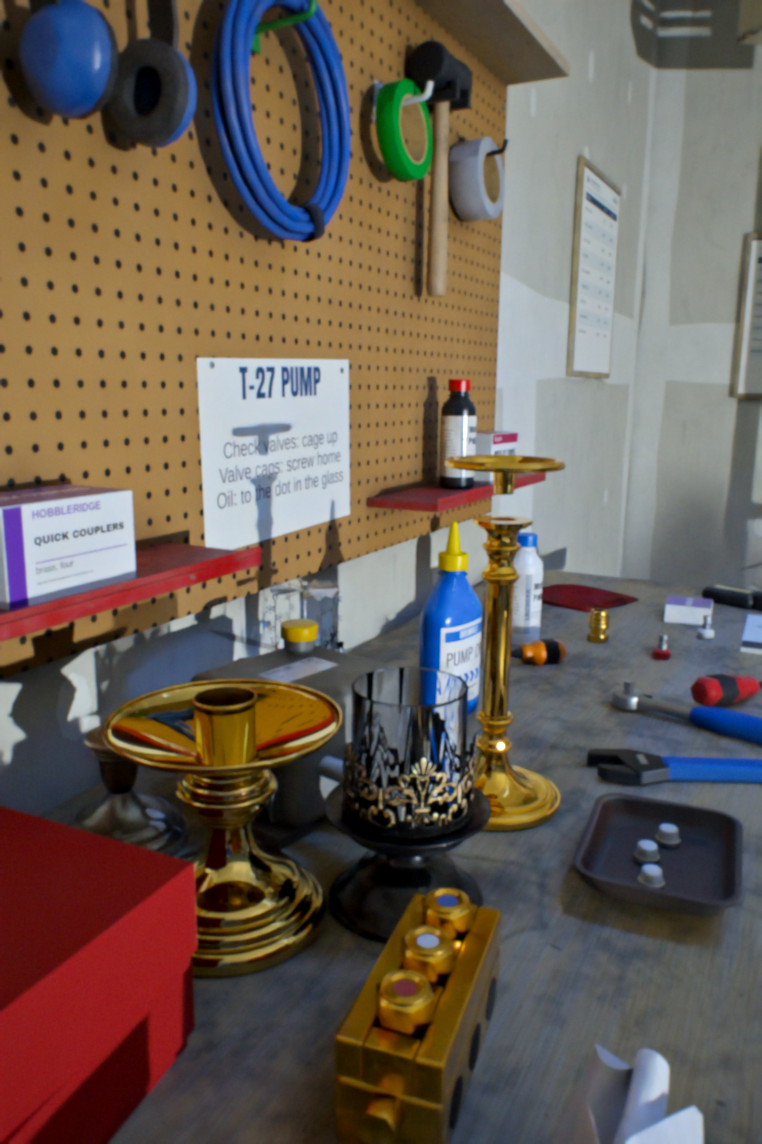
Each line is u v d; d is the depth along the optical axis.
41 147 0.668
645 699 1.006
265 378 0.956
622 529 2.821
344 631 1.228
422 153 1.124
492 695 0.767
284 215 0.861
